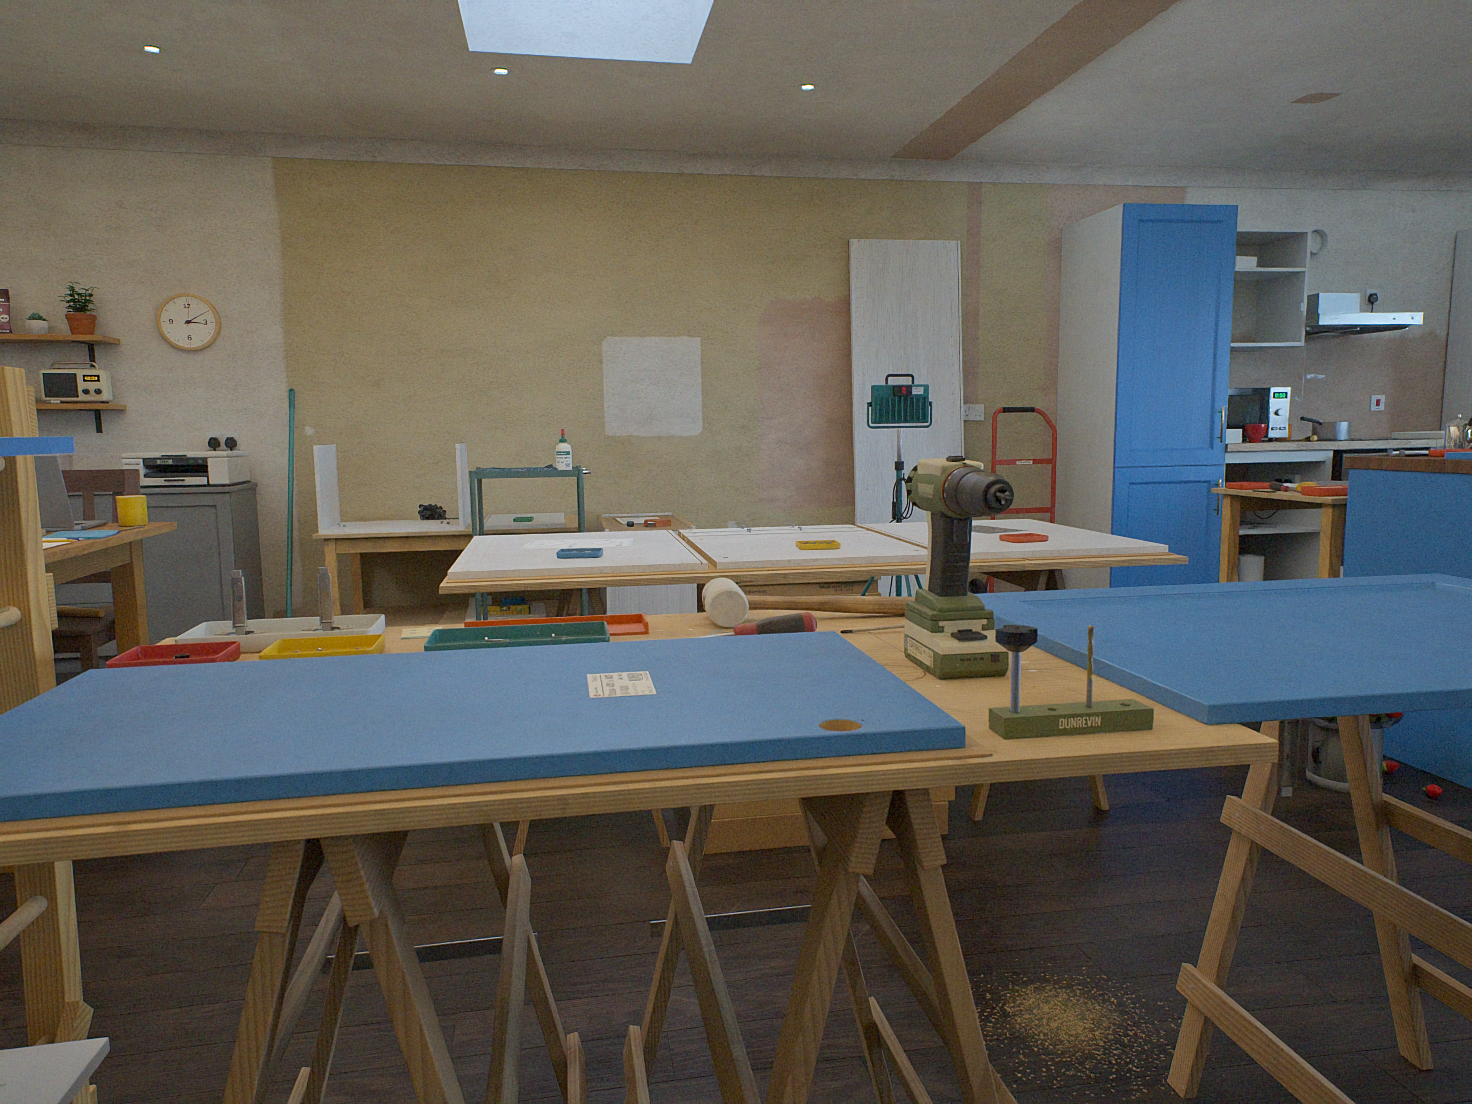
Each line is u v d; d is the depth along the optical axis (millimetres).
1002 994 1899
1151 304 5062
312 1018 1857
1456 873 2398
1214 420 5188
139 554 3308
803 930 2141
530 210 5062
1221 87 4274
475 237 5031
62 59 3835
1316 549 5439
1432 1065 1688
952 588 1113
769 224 5282
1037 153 5238
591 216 5118
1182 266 5067
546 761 771
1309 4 3454
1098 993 1901
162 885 2412
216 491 4546
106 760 776
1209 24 3597
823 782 786
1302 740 3377
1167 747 840
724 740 798
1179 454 5176
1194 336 5124
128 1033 1829
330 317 4955
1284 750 940
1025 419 5664
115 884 2424
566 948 2082
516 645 1183
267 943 766
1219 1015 1549
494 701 922
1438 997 1627
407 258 4986
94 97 4260
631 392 5255
